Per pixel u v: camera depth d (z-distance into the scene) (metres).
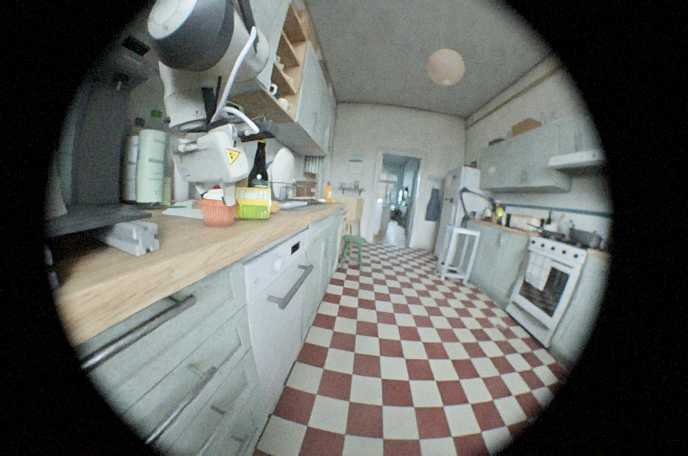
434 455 0.309
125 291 0.085
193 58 0.099
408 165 8.461
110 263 0.092
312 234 0.865
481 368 0.708
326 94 1.515
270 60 0.573
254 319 0.375
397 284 1.957
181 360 0.162
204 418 0.173
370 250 3.279
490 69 1.445
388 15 1.187
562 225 0.980
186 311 0.191
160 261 0.124
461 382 0.651
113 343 0.066
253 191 0.370
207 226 0.275
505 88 1.641
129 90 0.238
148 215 0.159
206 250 0.181
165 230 0.215
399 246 3.760
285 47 0.731
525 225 1.356
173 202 0.496
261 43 0.158
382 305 1.517
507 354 0.749
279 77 0.774
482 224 1.887
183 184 0.533
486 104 2.231
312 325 1.192
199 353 0.198
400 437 0.423
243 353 0.321
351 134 3.646
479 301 1.516
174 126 0.183
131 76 0.193
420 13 1.046
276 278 0.490
